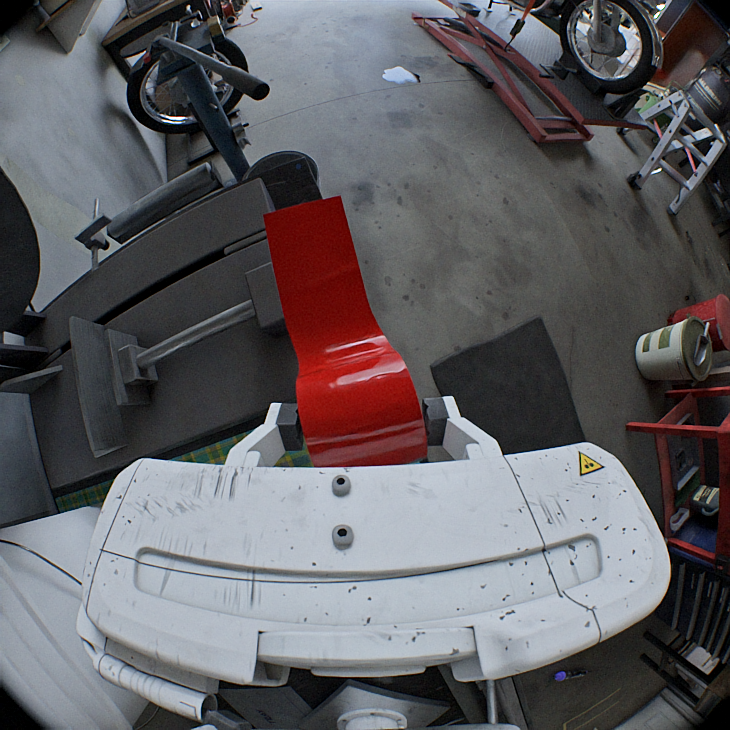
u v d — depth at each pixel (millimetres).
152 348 280
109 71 710
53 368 302
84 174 653
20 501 275
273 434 132
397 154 1414
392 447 131
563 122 1436
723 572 511
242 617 58
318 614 63
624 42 600
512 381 1288
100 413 272
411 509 88
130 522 77
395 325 1315
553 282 1347
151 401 310
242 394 313
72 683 68
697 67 842
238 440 379
